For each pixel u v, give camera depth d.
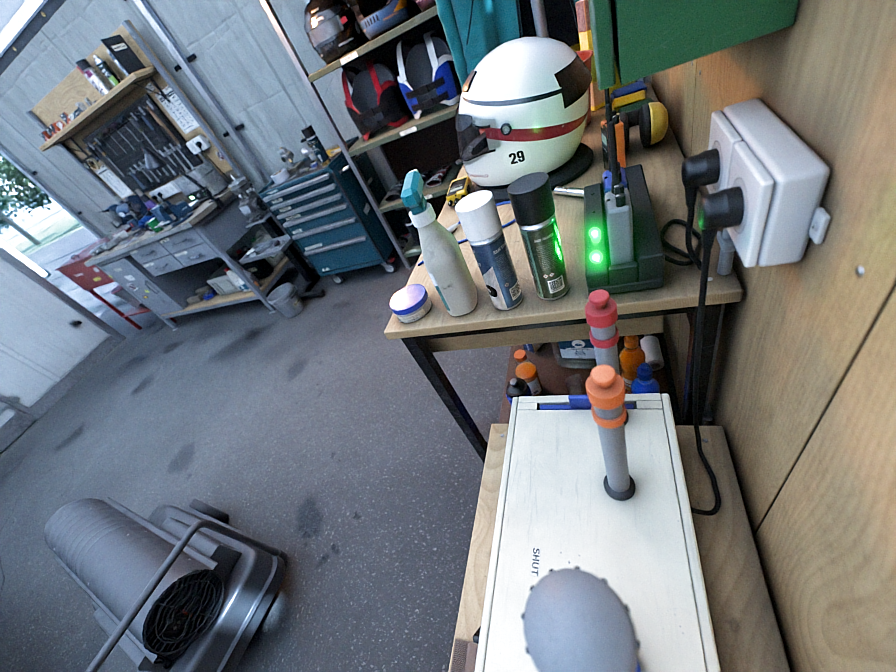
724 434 0.611
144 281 3.187
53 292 3.633
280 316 2.958
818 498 0.331
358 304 2.597
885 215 0.220
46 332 3.575
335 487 1.574
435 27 1.917
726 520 0.533
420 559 1.232
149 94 2.558
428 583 1.171
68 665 1.475
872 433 0.250
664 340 1.448
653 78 1.023
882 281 0.228
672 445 0.509
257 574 1.171
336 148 2.333
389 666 1.059
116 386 3.281
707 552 0.517
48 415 3.440
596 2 0.315
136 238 2.852
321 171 2.165
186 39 2.295
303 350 2.456
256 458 1.897
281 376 2.341
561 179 0.817
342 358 2.216
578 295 0.567
